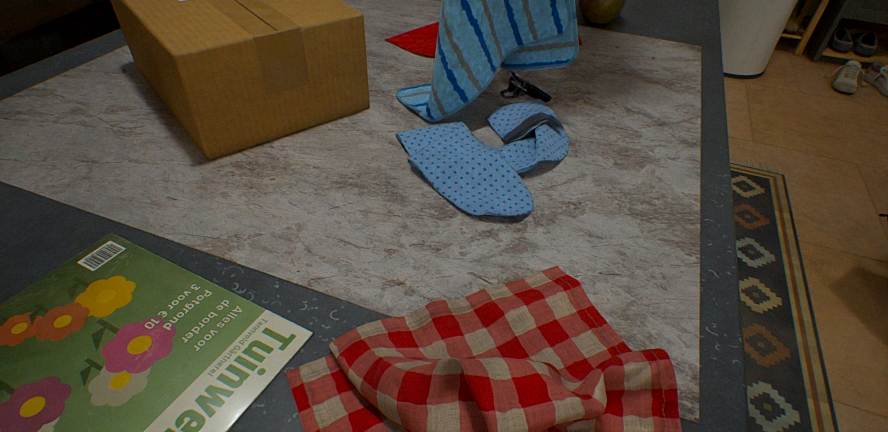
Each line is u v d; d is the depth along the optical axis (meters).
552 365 0.321
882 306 1.434
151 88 0.608
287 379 0.326
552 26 0.517
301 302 0.373
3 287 0.373
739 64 2.496
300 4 0.531
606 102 0.628
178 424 0.299
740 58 2.477
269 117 0.515
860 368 1.274
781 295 1.441
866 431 1.148
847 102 2.390
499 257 0.416
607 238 0.439
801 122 2.224
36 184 0.463
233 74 0.468
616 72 0.696
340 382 0.324
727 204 0.484
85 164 0.489
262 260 0.403
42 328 0.345
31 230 0.419
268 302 0.372
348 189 0.476
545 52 0.538
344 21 0.510
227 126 0.491
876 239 1.651
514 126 0.553
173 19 0.486
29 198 0.449
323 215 0.447
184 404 0.308
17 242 0.408
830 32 2.629
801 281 1.486
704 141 0.569
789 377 1.239
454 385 0.282
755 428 1.136
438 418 0.274
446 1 0.494
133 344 0.338
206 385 0.318
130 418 0.300
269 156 0.511
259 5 0.523
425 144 0.531
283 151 0.519
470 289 0.389
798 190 1.839
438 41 0.520
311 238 0.424
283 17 0.500
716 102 0.642
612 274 0.407
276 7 0.521
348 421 0.299
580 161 0.527
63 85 0.605
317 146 0.528
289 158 0.510
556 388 0.280
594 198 0.481
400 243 0.424
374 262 0.406
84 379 0.318
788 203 1.769
